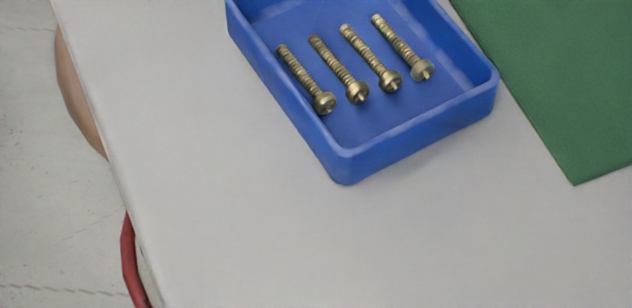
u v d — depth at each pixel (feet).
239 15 1.231
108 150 1.213
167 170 1.190
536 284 1.107
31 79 4.584
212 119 1.232
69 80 2.361
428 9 1.256
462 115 1.187
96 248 4.095
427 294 1.100
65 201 4.220
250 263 1.121
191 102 1.246
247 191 1.174
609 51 1.272
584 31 1.293
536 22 1.302
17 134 4.412
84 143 4.386
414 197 1.169
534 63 1.263
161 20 1.322
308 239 1.138
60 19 1.329
